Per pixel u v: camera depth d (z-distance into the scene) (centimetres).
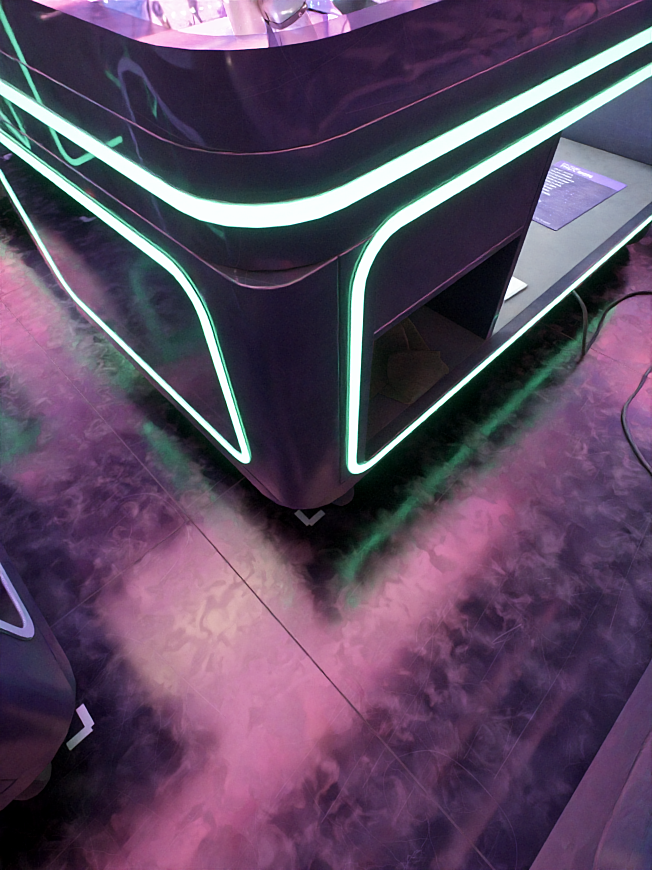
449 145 33.1
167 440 83.0
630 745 41.6
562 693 58.3
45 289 109.9
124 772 54.7
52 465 80.5
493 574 67.3
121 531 72.9
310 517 73.4
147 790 53.7
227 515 74.0
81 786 54.0
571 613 63.9
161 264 37.7
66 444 83.1
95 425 85.4
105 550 71.1
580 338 95.4
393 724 56.8
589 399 85.9
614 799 37.6
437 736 56.0
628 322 97.9
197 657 61.8
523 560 68.4
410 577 67.4
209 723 57.4
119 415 86.7
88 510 75.2
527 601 65.0
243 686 59.7
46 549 71.4
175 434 83.7
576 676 59.3
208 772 54.5
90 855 50.5
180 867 49.7
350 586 66.8
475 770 53.9
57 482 78.4
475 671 60.0
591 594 65.3
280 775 54.2
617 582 66.2
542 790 52.7
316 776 54.0
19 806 53.1
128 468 79.7
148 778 54.3
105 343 98.4
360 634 63.0
